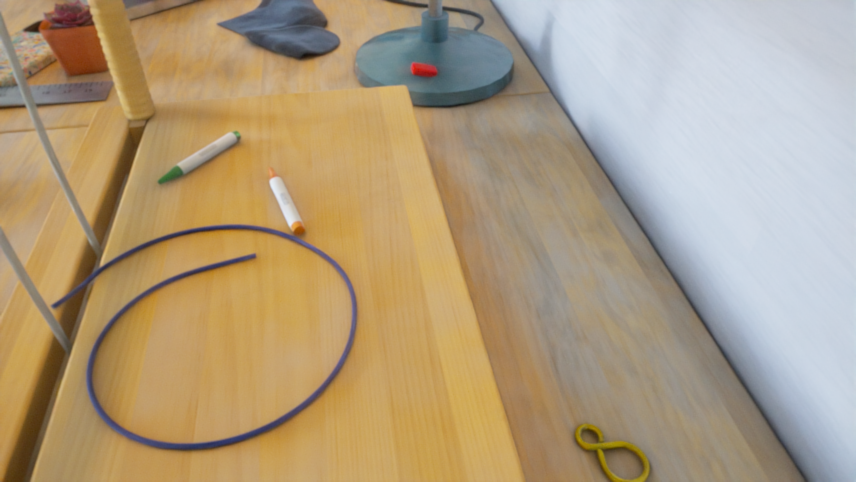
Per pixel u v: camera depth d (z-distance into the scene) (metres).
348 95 0.543
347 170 0.457
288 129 0.499
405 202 0.429
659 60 0.441
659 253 0.470
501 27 0.773
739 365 0.384
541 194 0.513
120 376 0.317
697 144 0.405
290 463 0.282
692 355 0.389
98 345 0.329
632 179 0.501
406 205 0.427
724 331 0.396
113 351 0.329
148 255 0.385
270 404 0.306
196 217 0.414
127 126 0.501
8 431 0.291
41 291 0.361
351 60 0.696
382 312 0.353
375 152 0.476
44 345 0.331
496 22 0.784
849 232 0.289
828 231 0.302
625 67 0.493
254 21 0.771
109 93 0.633
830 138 0.294
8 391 0.308
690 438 0.345
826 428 0.316
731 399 0.364
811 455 0.328
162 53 0.705
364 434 0.294
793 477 0.328
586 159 0.553
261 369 0.321
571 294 0.427
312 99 0.537
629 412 0.357
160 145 0.479
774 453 0.338
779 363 0.347
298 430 0.295
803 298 0.323
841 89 0.285
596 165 0.546
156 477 0.276
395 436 0.294
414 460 0.284
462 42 0.663
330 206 0.425
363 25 0.771
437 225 0.411
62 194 0.431
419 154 0.474
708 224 0.402
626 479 0.323
